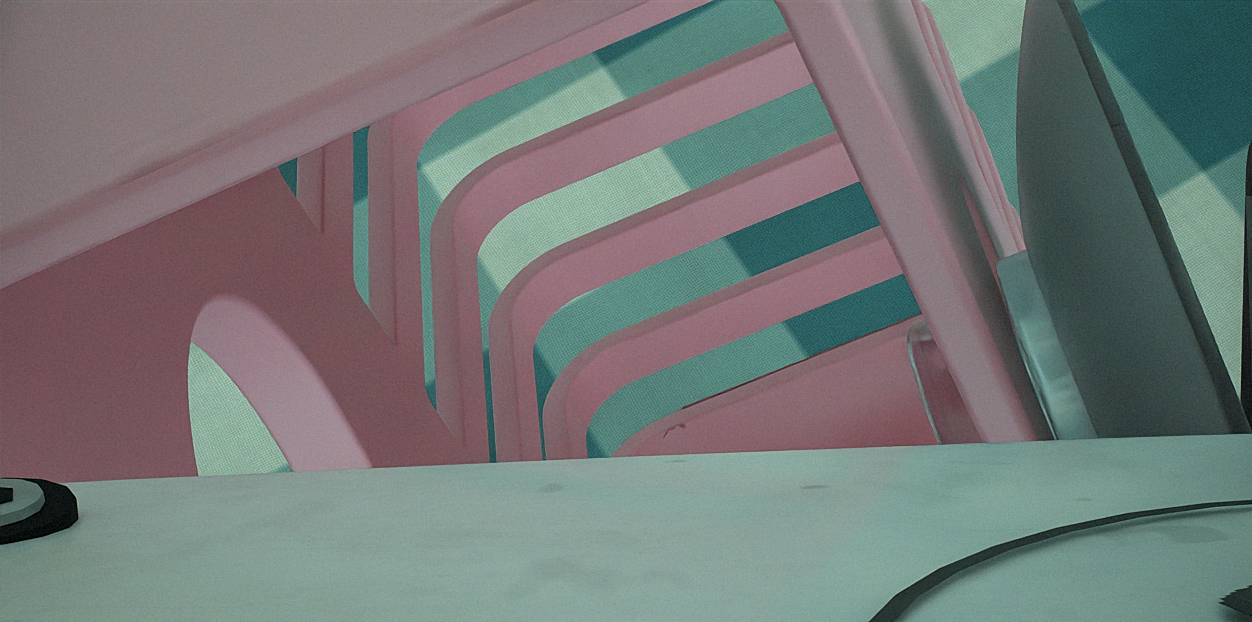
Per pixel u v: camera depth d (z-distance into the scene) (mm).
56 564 65
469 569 62
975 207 163
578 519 67
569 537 65
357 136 403
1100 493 68
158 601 61
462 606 59
